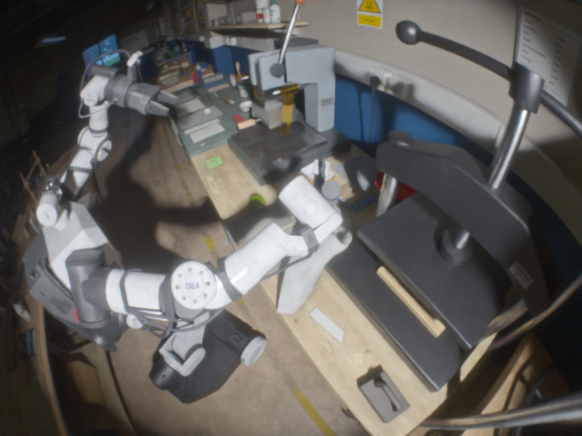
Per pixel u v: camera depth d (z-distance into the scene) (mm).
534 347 436
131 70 468
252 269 428
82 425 652
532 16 230
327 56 960
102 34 4444
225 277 404
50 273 366
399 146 502
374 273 691
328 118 1207
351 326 662
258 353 1371
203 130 1458
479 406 410
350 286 670
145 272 437
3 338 417
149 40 5788
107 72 432
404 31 337
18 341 461
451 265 487
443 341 527
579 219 347
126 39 5208
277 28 1181
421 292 455
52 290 374
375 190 1025
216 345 1290
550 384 297
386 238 551
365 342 626
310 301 724
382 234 559
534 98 193
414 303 598
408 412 463
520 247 303
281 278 781
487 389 572
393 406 459
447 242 494
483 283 444
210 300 379
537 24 234
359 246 757
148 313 353
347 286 674
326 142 1151
